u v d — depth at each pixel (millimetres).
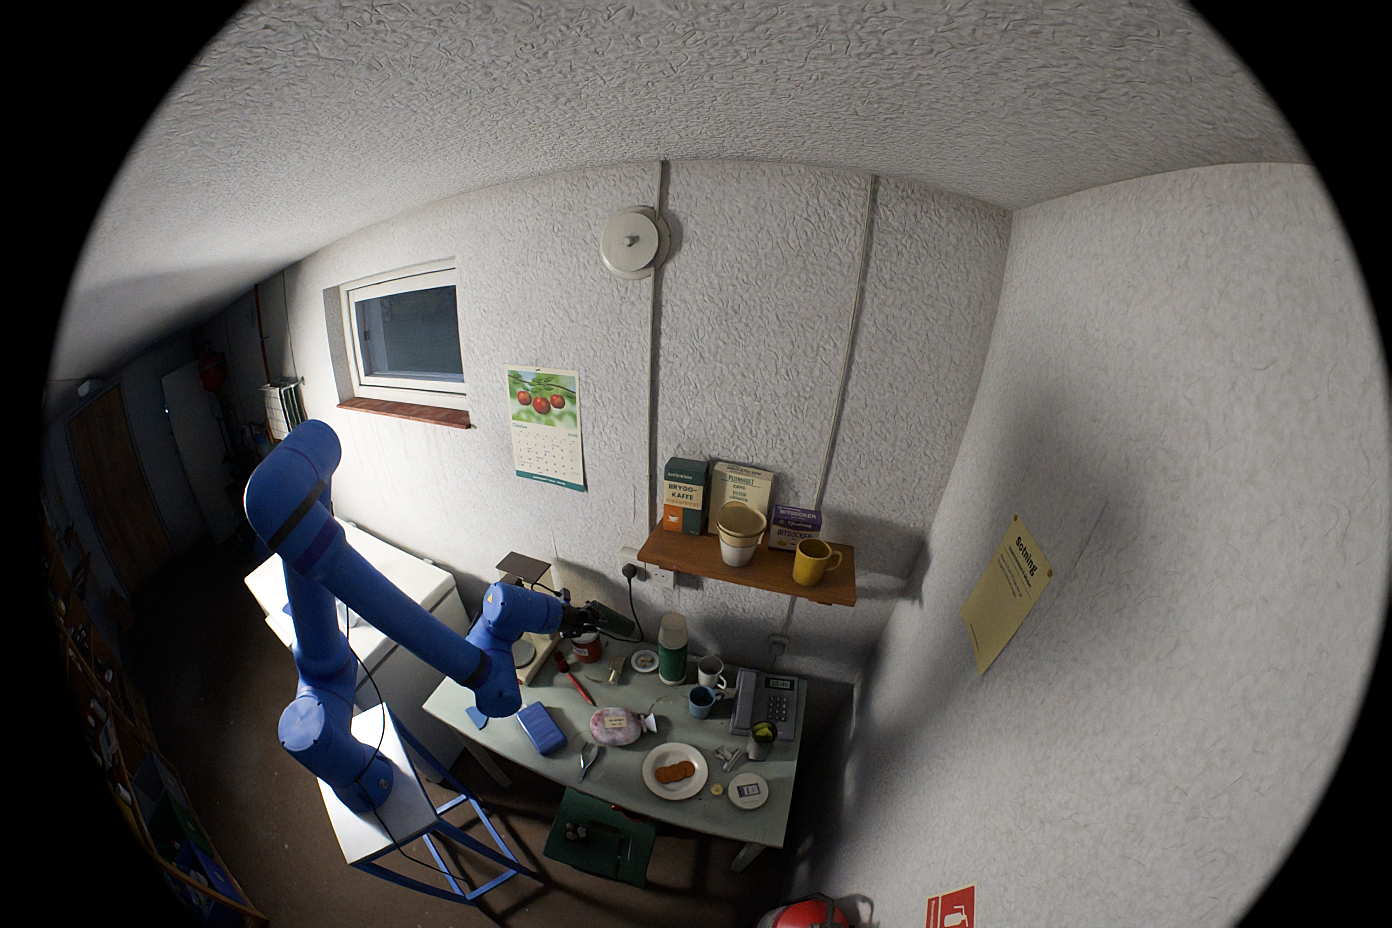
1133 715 194
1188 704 137
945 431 779
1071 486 384
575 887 1005
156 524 1317
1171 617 188
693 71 284
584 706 1076
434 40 139
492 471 1151
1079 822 192
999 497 577
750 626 1182
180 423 1369
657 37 213
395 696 1033
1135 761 167
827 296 718
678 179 665
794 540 906
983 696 471
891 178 574
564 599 991
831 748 1234
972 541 651
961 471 760
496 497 1200
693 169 649
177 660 898
